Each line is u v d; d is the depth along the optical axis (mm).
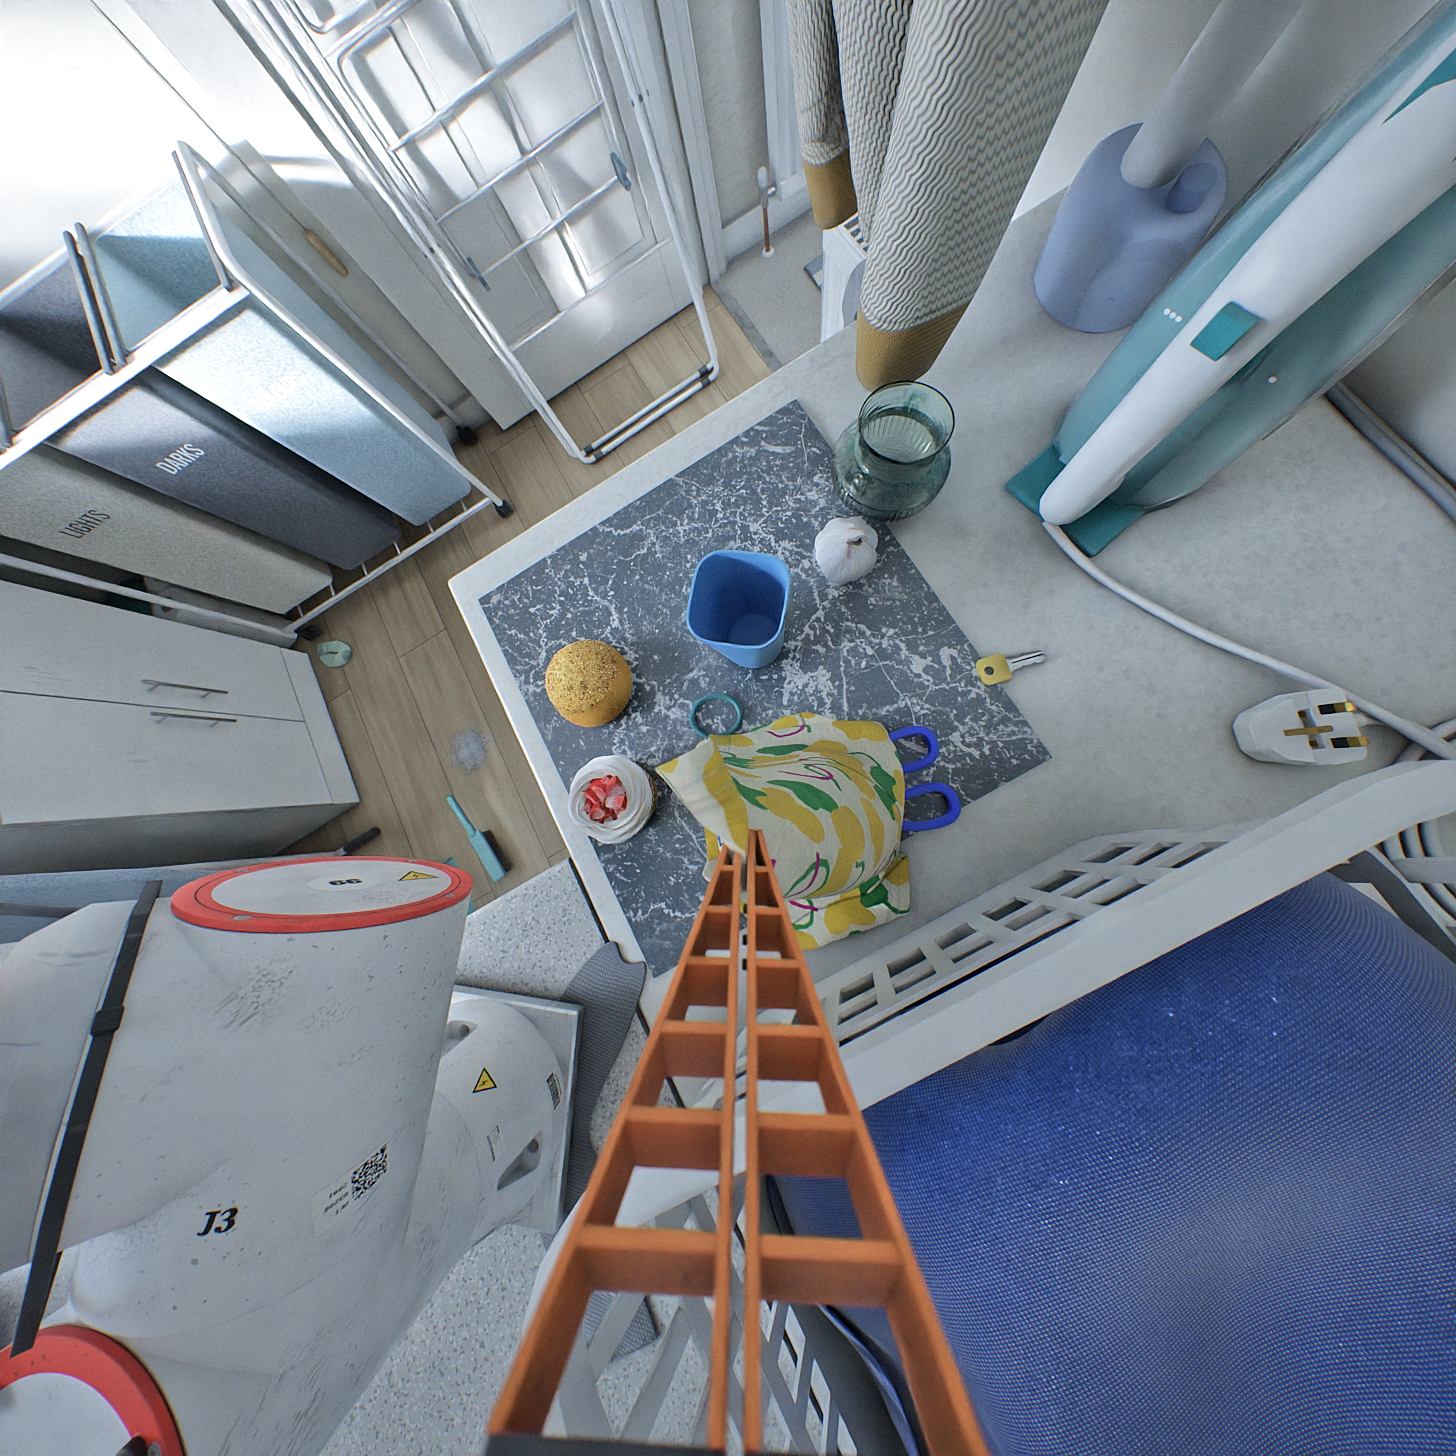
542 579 437
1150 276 343
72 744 934
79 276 841
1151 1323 171
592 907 393
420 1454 348
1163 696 344
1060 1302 173
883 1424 290
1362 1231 164
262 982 181
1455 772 151
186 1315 167
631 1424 184
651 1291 68
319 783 1359
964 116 225
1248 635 341
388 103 893
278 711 1363
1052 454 374
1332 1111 160
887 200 265
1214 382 214
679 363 1506
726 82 1167
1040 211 416
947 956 253
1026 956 169
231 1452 163
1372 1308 165
